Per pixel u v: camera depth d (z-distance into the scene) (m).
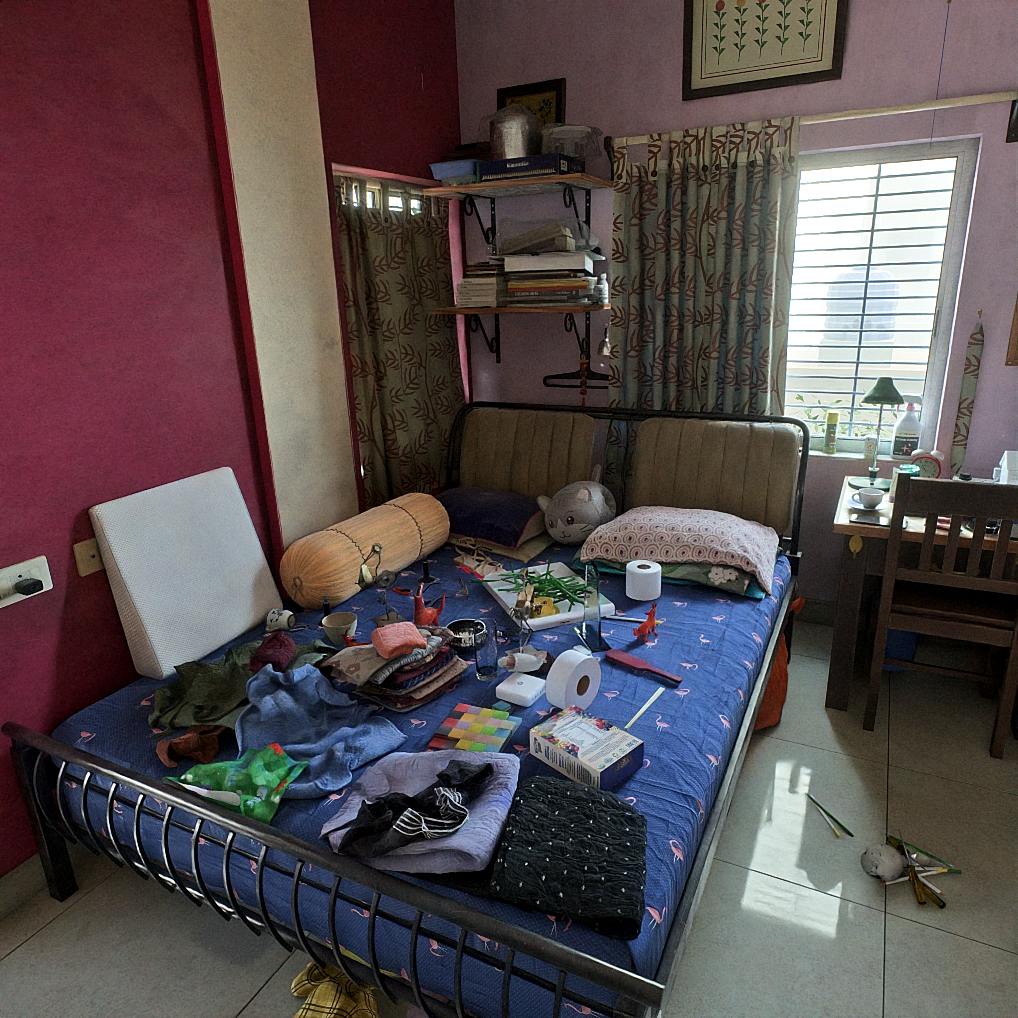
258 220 2.202
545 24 2.920
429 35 2.932
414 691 1.772
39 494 1.756
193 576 2.054
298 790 1.467
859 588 2.353
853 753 2.276
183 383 2.083
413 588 2.470
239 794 1.450
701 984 1.557
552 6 2.888
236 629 2.138
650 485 2.855
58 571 1.819
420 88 2.918
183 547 2.045
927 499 2.084
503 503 2.848
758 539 2.464
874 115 2.441
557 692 1.686
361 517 2.514
